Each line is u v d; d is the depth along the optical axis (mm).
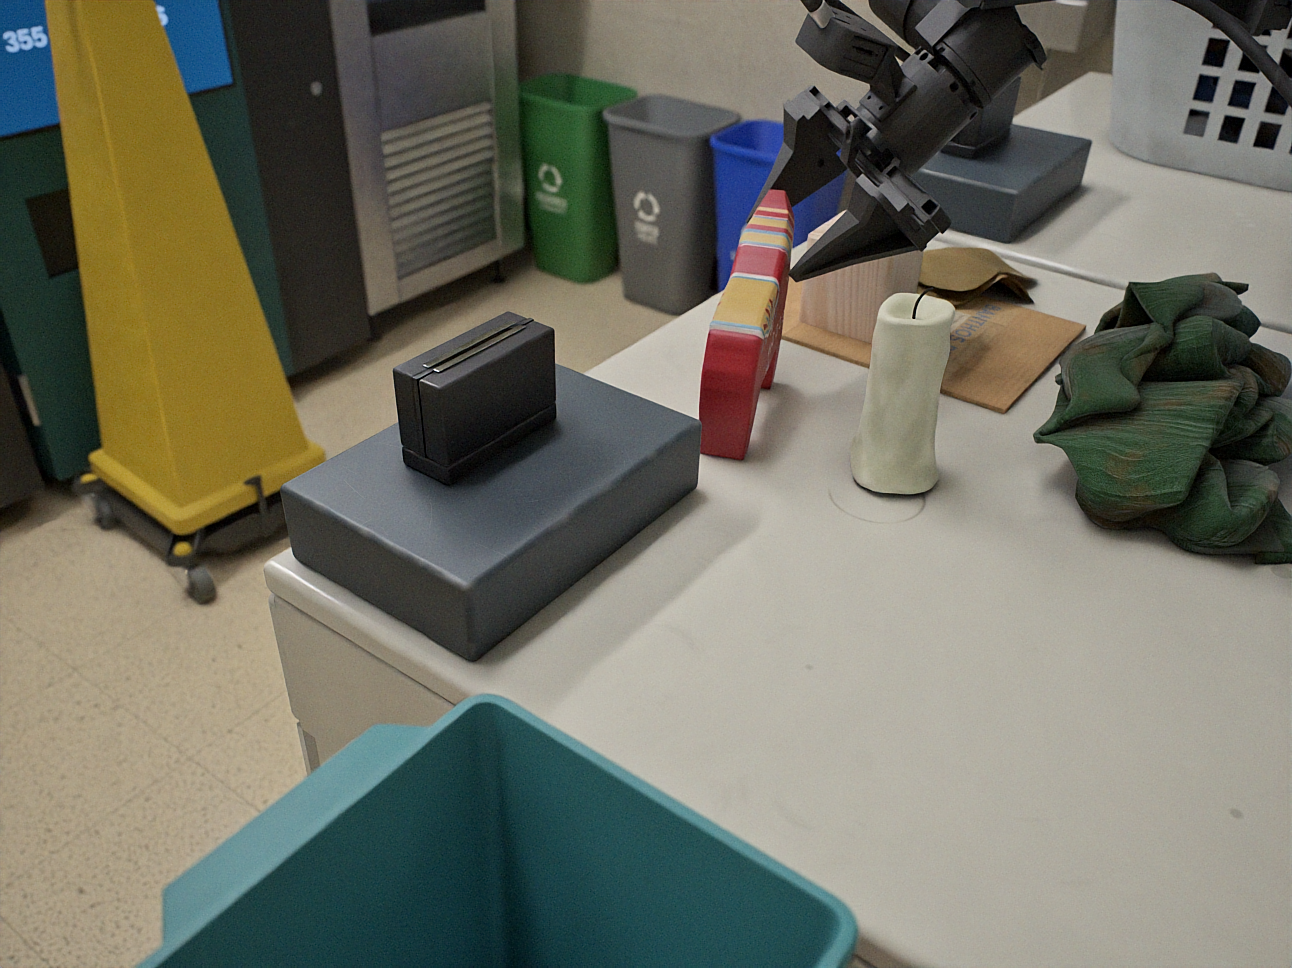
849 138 728
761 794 496
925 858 471
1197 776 512
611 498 608
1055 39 2142
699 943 362
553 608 595
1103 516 662
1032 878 464
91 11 1606
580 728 525
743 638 580
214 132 2154
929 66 701
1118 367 689
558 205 3015
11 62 1817
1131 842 481
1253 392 681
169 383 1863
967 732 530
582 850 382
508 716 381
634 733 524
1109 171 1205
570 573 601
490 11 2670
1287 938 446
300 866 335
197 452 1941
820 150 777
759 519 666
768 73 2722
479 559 548
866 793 498
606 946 393
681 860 353
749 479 701
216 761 1685
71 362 2085
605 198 3006
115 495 2086
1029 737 529
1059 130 1323
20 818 1593
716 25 2749
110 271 1815
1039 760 517
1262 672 570
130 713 1761
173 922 313
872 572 628
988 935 442
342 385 2625
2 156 1861
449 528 568
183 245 1810
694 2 2757
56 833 1573
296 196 2358
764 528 659
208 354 1901
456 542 558
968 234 1048
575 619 588
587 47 3009
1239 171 1178
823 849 473
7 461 2054
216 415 1947
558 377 700
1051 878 465
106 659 1858
